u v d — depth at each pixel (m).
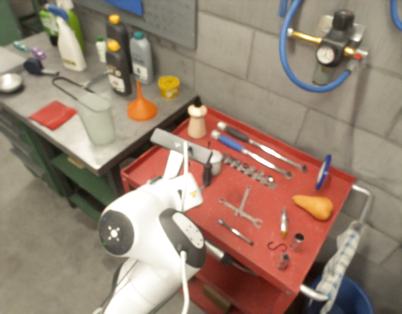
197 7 1.063
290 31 0.848
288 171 1.076
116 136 1.110
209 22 1.078
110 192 1.413
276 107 1.116
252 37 1.009
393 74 0.817
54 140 1.093
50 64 1.437
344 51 0.790
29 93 1.275
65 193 1.755
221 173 1.061
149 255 0.454
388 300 1.363
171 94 1.255
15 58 1.431
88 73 1.393
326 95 0.966
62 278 1.595
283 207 0.952
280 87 1.055
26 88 1.299
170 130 1.400
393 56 0.789
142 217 0.457
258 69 1.066
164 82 1.251
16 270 1.617
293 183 1.039
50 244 1.724
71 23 1.406
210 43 1.130
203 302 1.407
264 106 1.147
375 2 0.745
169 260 0.460
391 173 0.986
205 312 1.383
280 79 1.036
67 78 1.343
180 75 1.335
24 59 1.395
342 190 1.024
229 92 1.215
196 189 0.571
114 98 1.268
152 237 0.455
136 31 1.342
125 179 1.013
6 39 2.997
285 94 1.061
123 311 0.447
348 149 1.033
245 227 0.916
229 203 0.975
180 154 0.586
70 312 1.483
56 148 1.592
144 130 1.137
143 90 1.314
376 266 1.282
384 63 0.812
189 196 0.569
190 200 0.570
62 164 1.523
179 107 1.239
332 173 1.066
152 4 1.162
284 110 1.102
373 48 0.806
